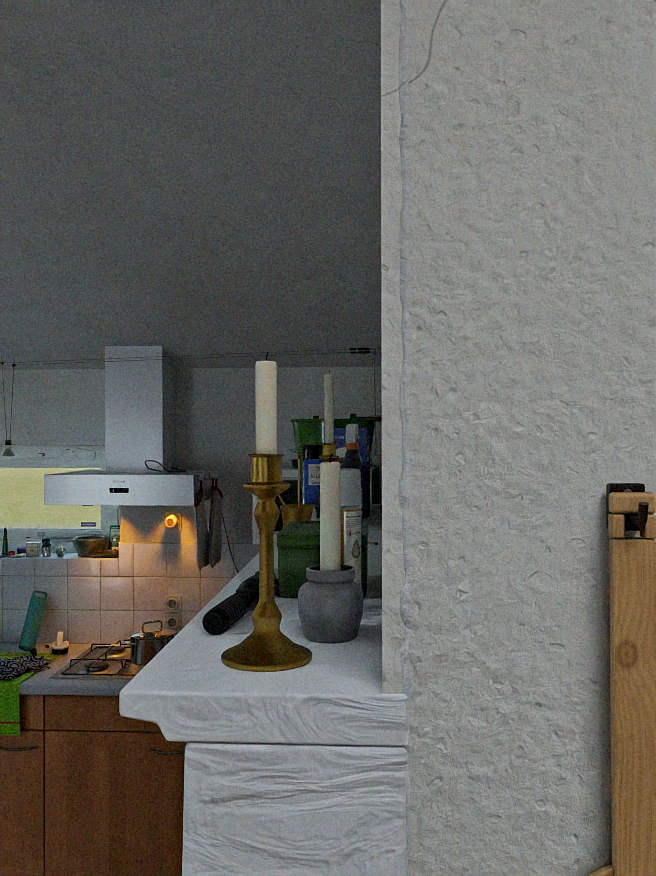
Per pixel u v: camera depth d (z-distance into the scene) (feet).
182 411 12.241
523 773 2.368
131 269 9.522
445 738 2.382
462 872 2.378
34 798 10.419
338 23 6.082
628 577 2.223
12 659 11.267
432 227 2.382
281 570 3.791
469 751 2.376
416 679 2.384
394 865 2.374
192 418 12.232
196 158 7.592
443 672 2.381
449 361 2.384
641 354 2.347
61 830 10.398
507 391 2.373
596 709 2.356
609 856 2.349
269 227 8.647
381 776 2.376
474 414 2.379
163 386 11.530
